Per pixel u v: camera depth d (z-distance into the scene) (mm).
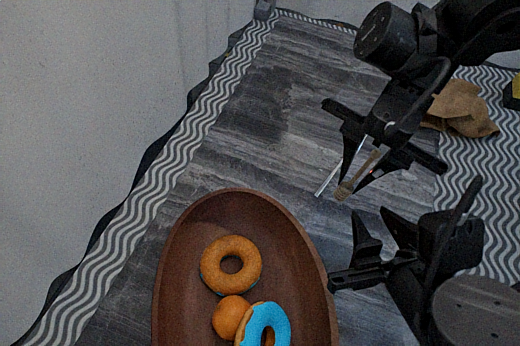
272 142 748
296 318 535
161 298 509
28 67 381
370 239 379
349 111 455
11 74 368
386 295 577
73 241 544
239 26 967
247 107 803
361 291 578
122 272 572
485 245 642
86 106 472
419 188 703
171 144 731
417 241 310
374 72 900
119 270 576
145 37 565
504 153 772
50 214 474
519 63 933
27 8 352
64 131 464
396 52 361
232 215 616
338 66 905
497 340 234
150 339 518
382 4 369
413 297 328
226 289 522
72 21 409
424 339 286
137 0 515
